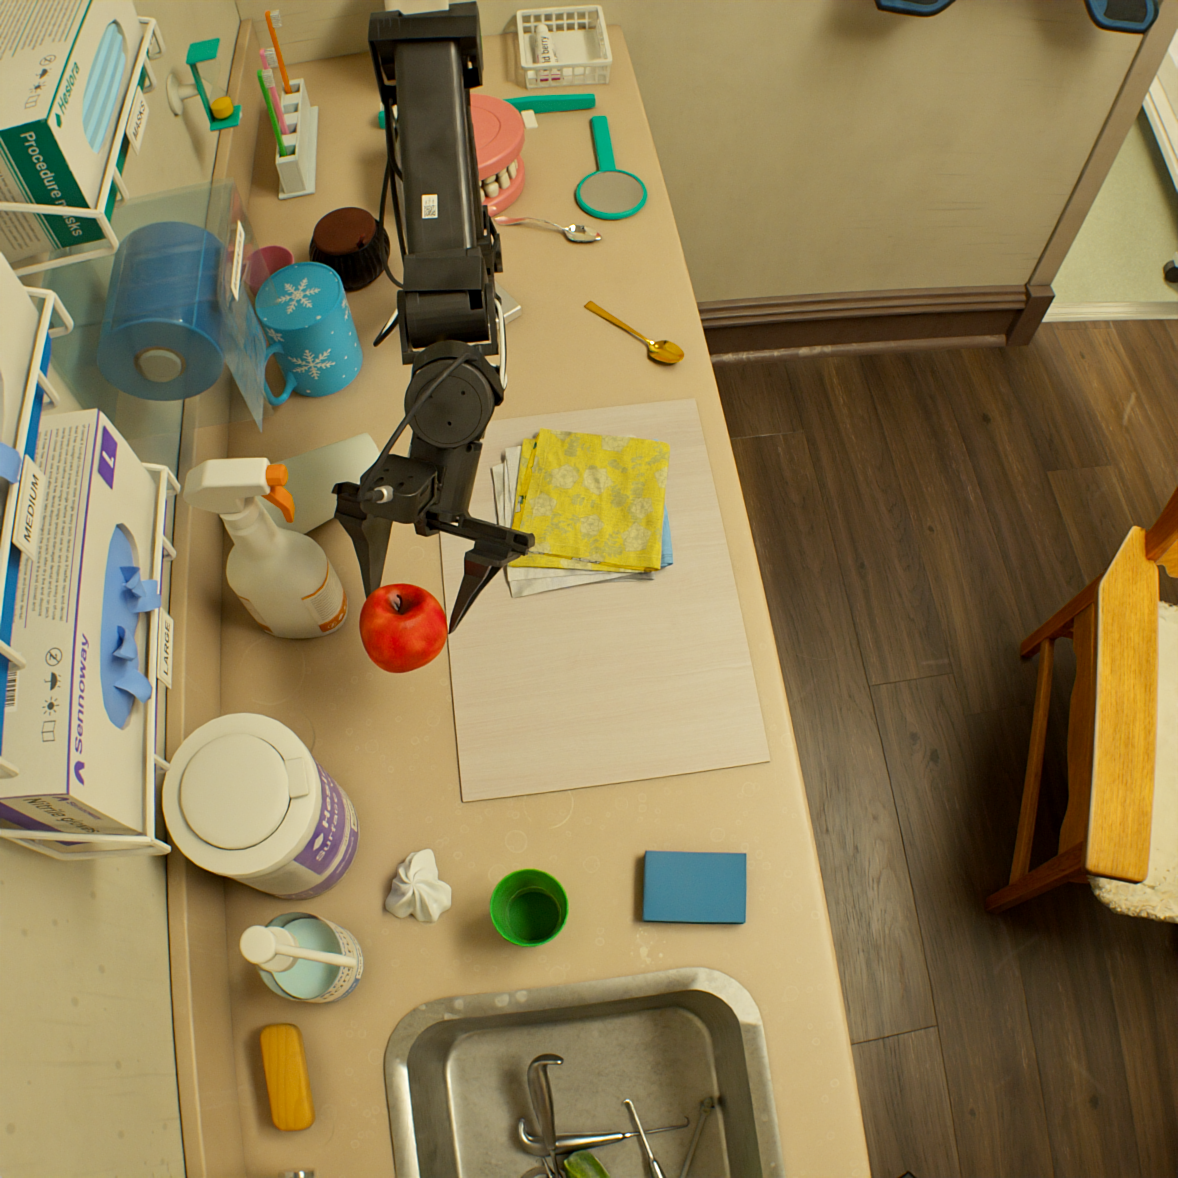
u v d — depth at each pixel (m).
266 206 1.220
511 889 0.840
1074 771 1.463
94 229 0.520
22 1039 0.500
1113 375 2.176
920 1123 1.533
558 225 1.177
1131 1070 1.545
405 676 0.954
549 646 0.962
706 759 0.915
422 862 0.862
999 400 2.140
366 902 0.865
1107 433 2.106
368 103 1.303
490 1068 0.932
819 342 2.162
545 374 1.096
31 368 0.455
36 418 0.472
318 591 0.892
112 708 0.538
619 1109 0.914
